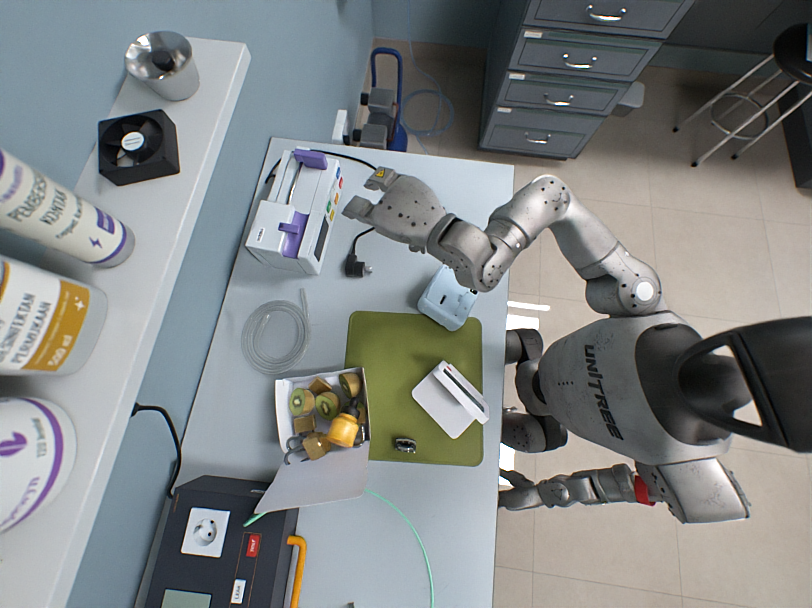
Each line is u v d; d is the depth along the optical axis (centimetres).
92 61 40.1
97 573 50.8
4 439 26.2
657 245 169.6
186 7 53.4
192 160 41.0
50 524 30.3
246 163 77.1
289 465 56.9
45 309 29.2
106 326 35.3
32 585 29.0
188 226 39.8
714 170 181.8
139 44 41.1
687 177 180.6
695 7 156.0
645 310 44.5
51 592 28.9
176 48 42.7
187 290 62.6
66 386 33.6
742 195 177.5
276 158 83.6
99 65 41.0
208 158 41.7
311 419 64.0
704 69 187.4
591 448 143.5
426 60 203.5
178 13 51.9
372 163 83.2
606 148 185.8
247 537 53.3
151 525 61.4
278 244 64.6
